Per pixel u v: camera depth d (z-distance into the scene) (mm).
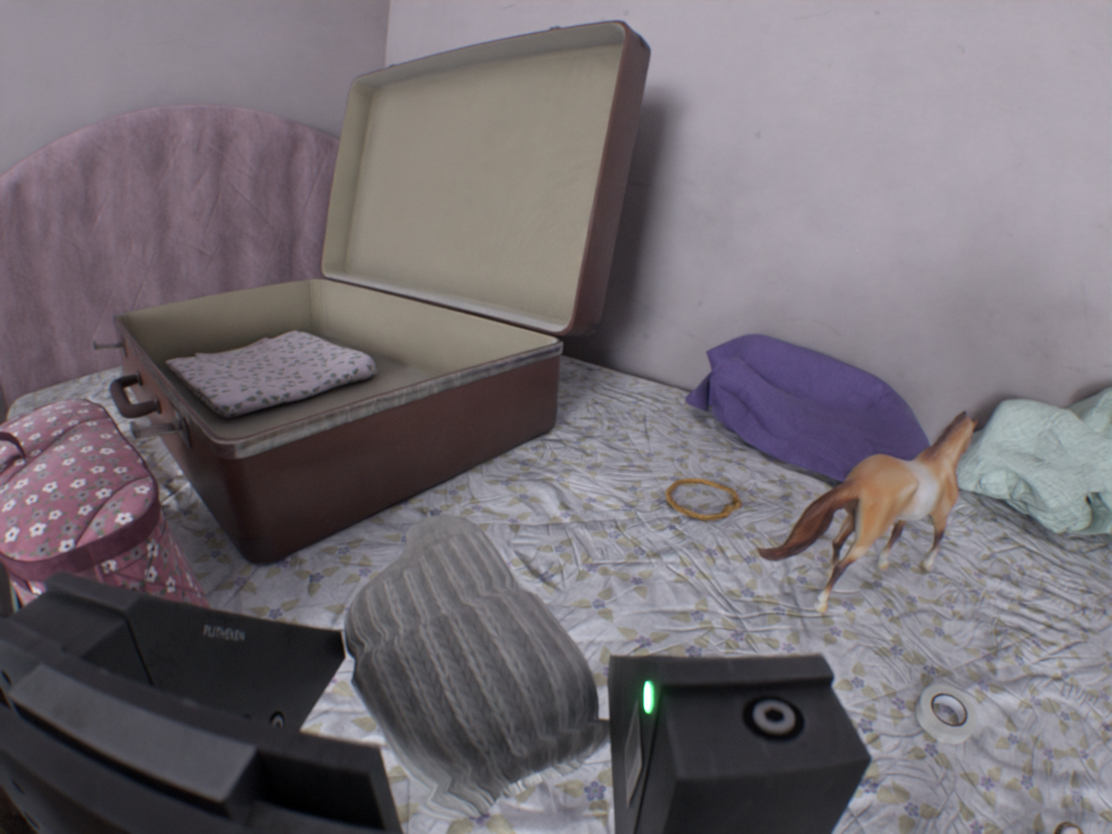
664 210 814
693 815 51
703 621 368
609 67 591
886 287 652
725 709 60
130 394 644
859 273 669
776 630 358
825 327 722
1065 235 478
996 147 500
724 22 649
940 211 575
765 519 499
